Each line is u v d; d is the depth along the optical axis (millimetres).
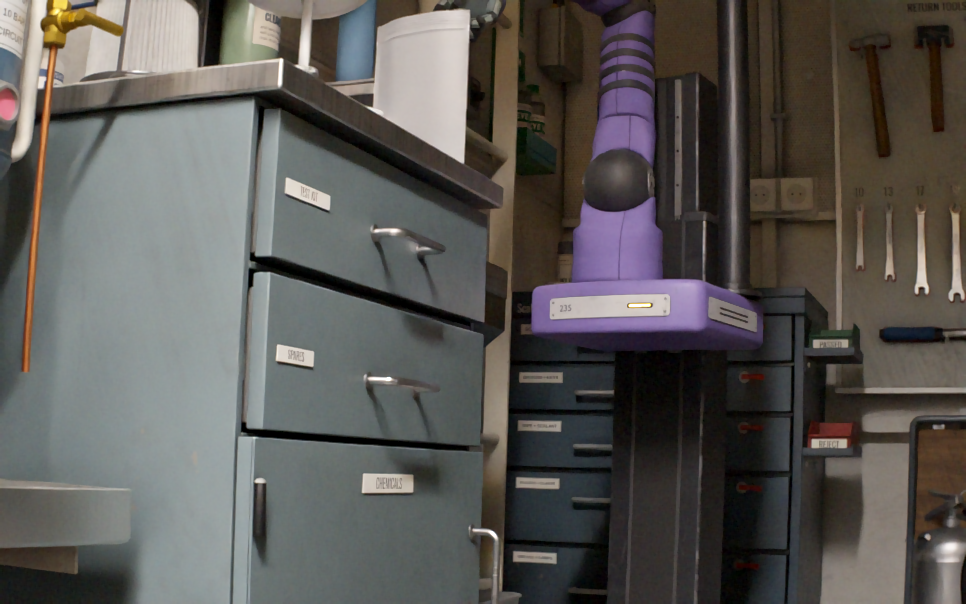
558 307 2049
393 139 1447
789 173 3470
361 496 1394
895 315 3252
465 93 1714
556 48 3505
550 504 3073
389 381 1402
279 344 1240
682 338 2038
